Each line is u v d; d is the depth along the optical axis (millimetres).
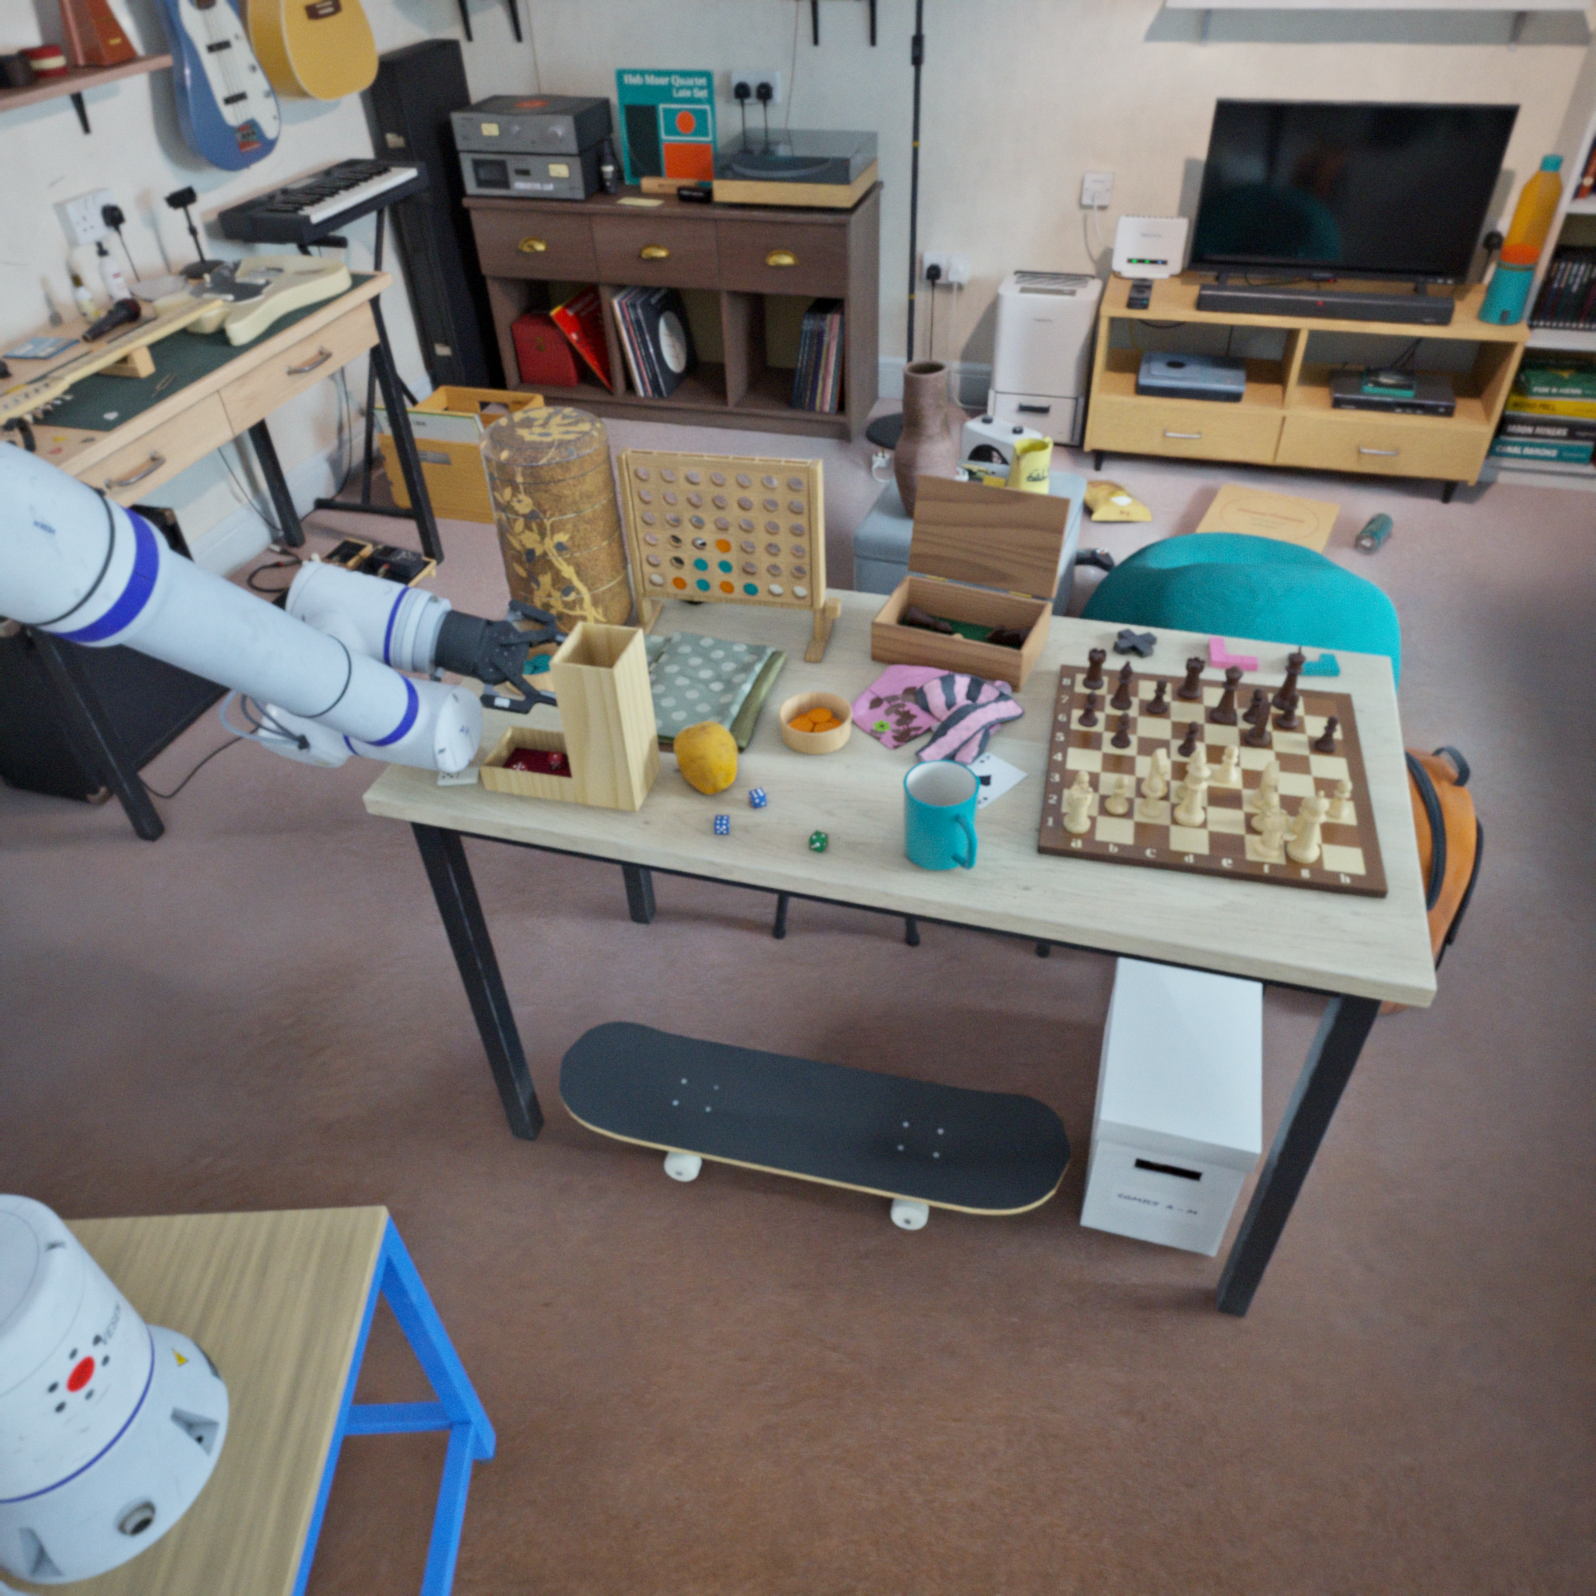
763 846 1350
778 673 1611
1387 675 1563
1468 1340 1648
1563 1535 1465
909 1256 1768
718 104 3769
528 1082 1871
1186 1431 1568
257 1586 953
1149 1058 1685
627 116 3650
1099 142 3540
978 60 3494
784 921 2241
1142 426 3541
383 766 2702
